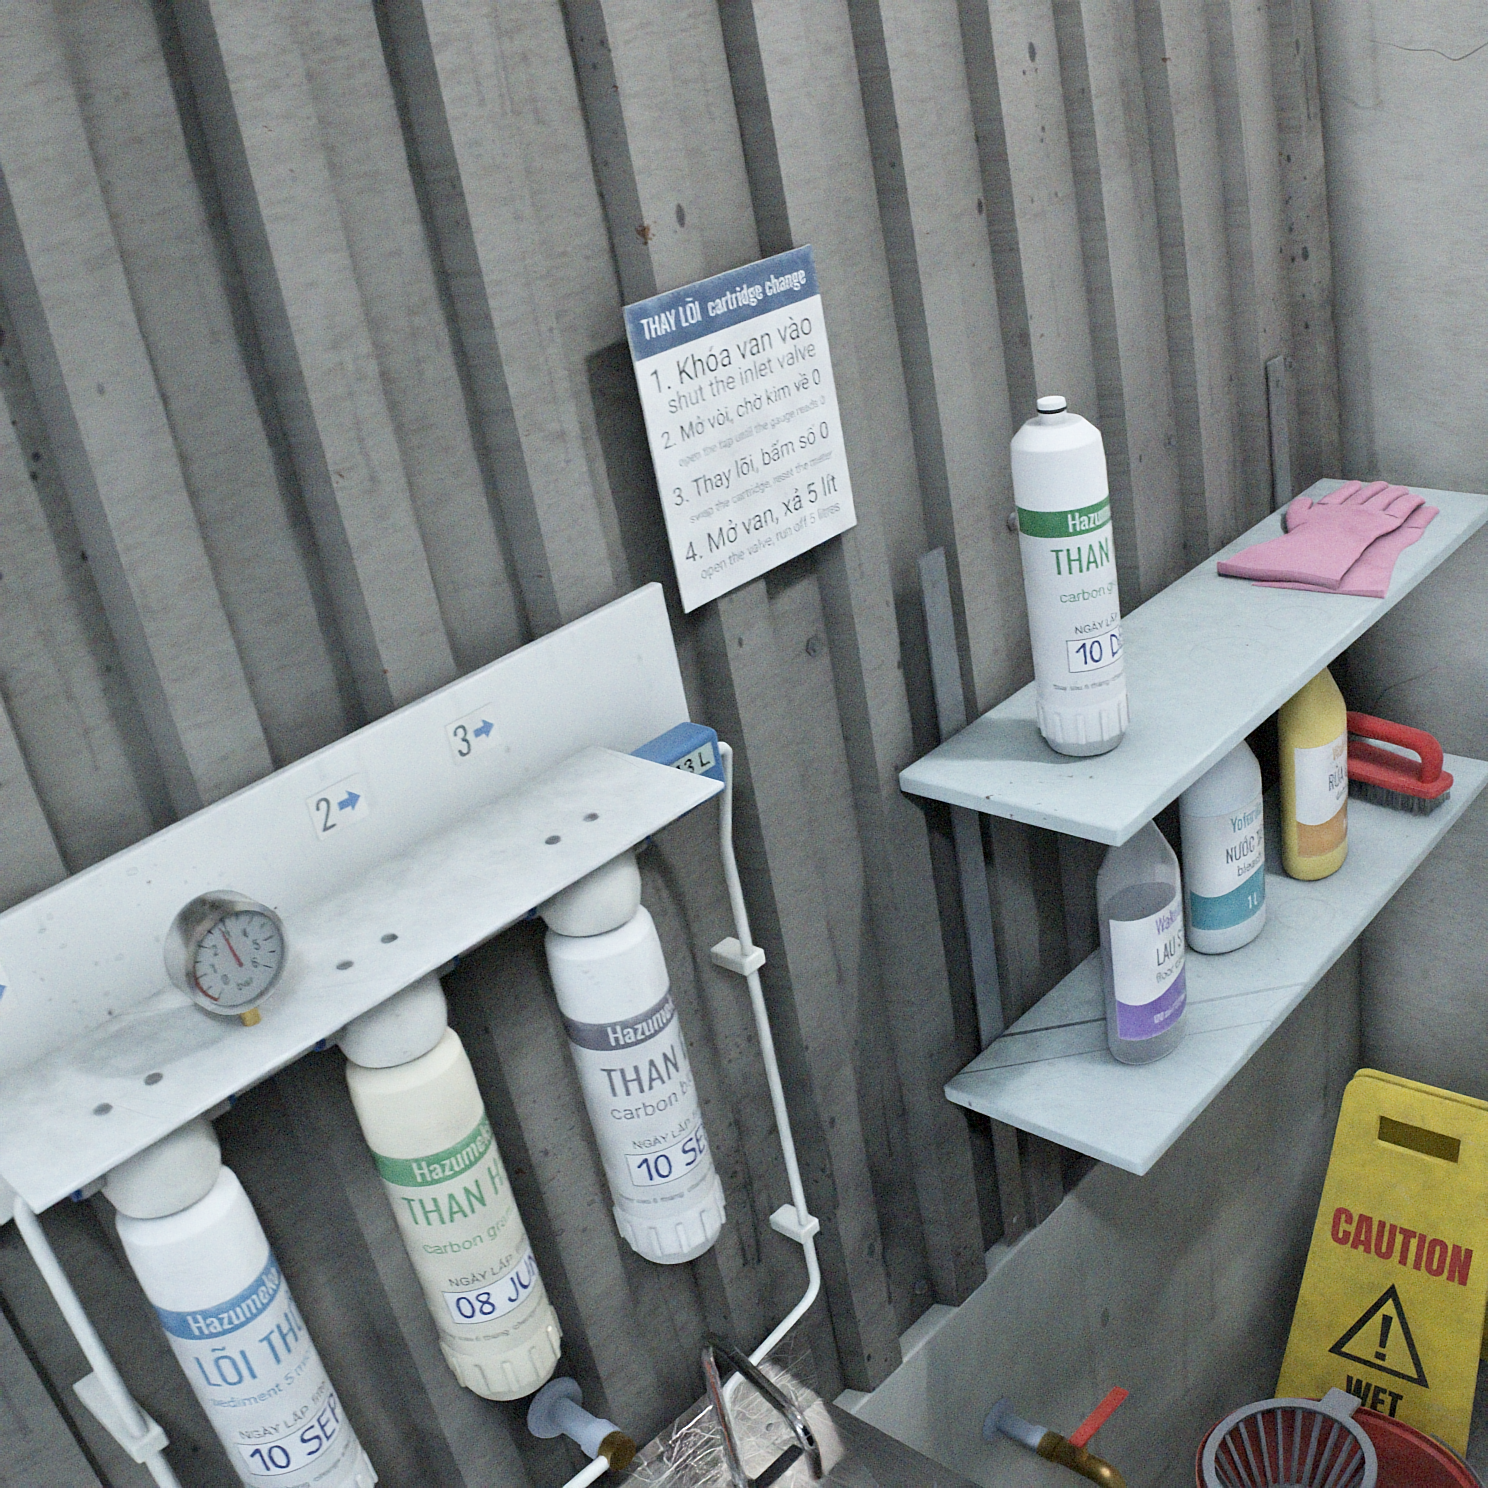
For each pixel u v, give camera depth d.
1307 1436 1.834
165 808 0.838
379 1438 1.014
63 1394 0.843
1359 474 1.741
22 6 0.684
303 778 0.856
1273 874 1.547
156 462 0.778
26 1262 0.817
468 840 0.910
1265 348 1.547
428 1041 0.817
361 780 0.883
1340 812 1.503
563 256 0.959
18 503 0.753
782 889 1.169
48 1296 0.829
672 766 0.975
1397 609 1.776
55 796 0.792
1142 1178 1.671
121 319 0.751
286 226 0.804
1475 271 1.553
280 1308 0.778
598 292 0.983
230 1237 0.747
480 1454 1.052
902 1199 1.393
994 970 1.377
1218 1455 1.778
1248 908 1.433
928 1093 1.351
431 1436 1.034
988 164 1.218
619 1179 0.972
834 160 1.108
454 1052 0.836
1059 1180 1.542
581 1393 1.105
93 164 0.725
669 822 0.948
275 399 0.842
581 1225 1.083
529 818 0.922
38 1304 0.825
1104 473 1.118
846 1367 1.375
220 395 0.819
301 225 0.809
